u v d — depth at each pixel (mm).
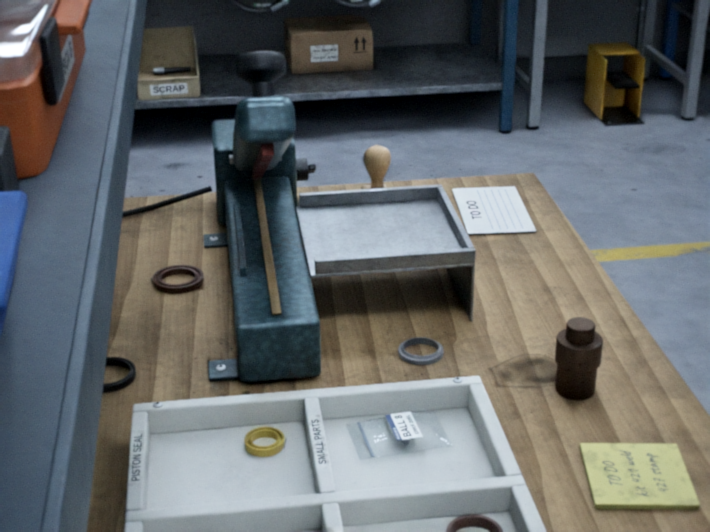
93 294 310
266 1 4376
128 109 486
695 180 3727
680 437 925
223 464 888
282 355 985
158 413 916
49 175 417
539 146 4014
